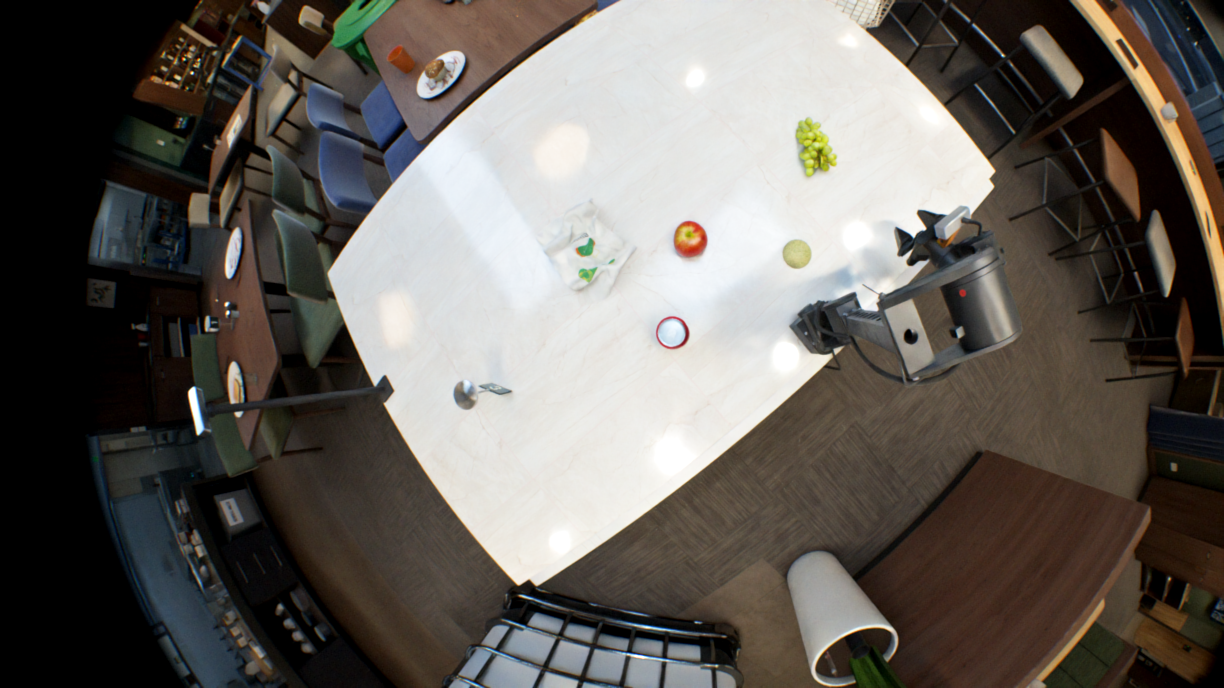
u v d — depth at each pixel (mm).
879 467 1548
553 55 869
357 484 1543
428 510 1541
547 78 866
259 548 1180
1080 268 1582
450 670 1492
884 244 846
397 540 1531
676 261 845
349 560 1520
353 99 1638
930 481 1543
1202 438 806
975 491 1328
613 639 1321
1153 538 1149
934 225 630
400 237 851
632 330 840
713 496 1546
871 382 1562
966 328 289
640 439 831
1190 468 953
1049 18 954
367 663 1423
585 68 866
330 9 1393
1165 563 933
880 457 1550
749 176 852
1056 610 558
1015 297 1575
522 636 1161
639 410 833
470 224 850
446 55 848
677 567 1533
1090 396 1551
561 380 836
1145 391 1546
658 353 838
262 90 1672
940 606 976
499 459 829
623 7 875
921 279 328
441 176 856
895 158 855
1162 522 1063
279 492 1532
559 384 836
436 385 836
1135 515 509
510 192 853
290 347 1573
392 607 1509
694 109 859
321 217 1136
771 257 845
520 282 844
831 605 1091
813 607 1142
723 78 863
